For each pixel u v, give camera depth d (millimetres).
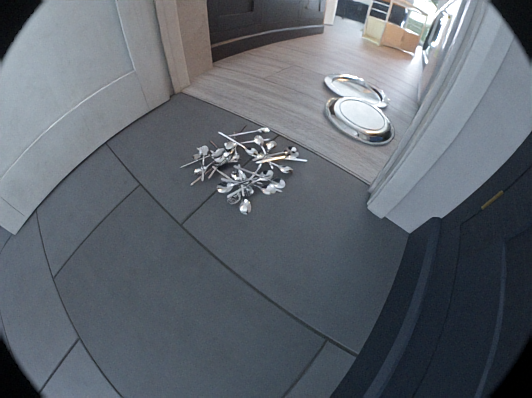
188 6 568
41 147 365
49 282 309
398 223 452
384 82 993
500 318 87
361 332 321
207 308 345
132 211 450
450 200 305
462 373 87
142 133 620
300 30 1398
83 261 362
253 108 700
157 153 563
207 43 792
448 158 263
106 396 196
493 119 158
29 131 306
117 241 403
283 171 531
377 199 439
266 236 434
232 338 316
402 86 1013
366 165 566
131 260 382
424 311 233
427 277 276
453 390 80
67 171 497
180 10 558
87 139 517
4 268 274
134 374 246
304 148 593
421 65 1640
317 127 652
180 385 251
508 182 155
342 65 1069
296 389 262
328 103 718
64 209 436
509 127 140
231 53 1048
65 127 418
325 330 328
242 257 406
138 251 396
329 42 1454
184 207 465
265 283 379
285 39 1341
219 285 372
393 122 725
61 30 225
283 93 776
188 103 722
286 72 914
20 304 239
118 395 207
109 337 279
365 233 444
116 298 330
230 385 263
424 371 142
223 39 946
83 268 353
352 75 980
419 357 170
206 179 512
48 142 383
